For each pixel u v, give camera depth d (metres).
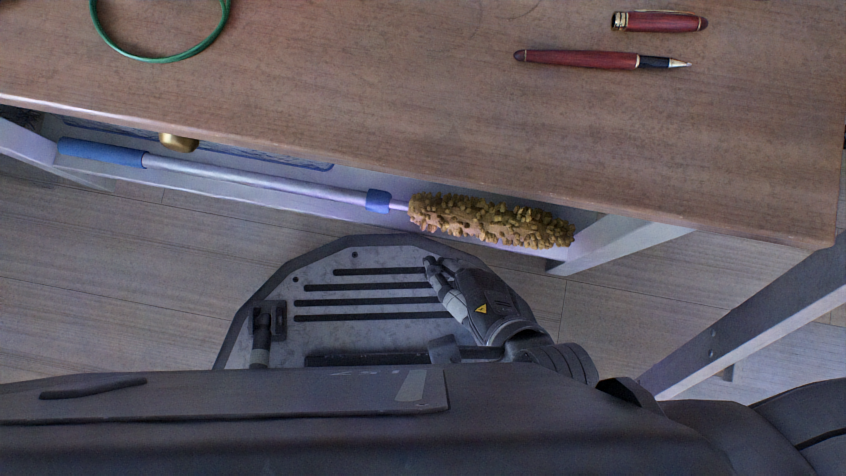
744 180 0.405
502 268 1.118
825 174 0.405
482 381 0.233
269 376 0.266
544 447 0.120
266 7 0.428
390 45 0.423
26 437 0.135
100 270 1.127
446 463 0.118
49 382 0.281
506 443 0.121
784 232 0.399
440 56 0.421
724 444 0.162
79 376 0.313
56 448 0.125
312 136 0.413
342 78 0.419
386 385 0.214
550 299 1.109
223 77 0.420
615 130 0.411
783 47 0.419
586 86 0.416
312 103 0.417
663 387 0.789
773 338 0.581
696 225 0.409
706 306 1.103
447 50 0.421
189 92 0.419
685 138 0.410
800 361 0.659
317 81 0.419
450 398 0.184
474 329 0.614
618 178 0.406
